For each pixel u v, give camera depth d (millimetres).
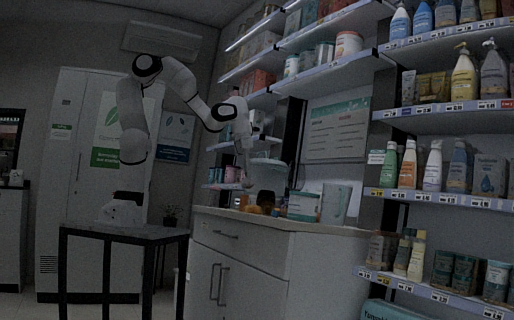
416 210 1303
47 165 2160
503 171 815
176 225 3510
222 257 1528
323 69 1392
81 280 2481
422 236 1030
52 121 2104
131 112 1208
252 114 1999
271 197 1547
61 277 1181
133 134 1162
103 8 2524
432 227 1239
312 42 1645
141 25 2647
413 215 1315
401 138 1316
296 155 1986
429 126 1125
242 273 1364
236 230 1421
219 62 3215
